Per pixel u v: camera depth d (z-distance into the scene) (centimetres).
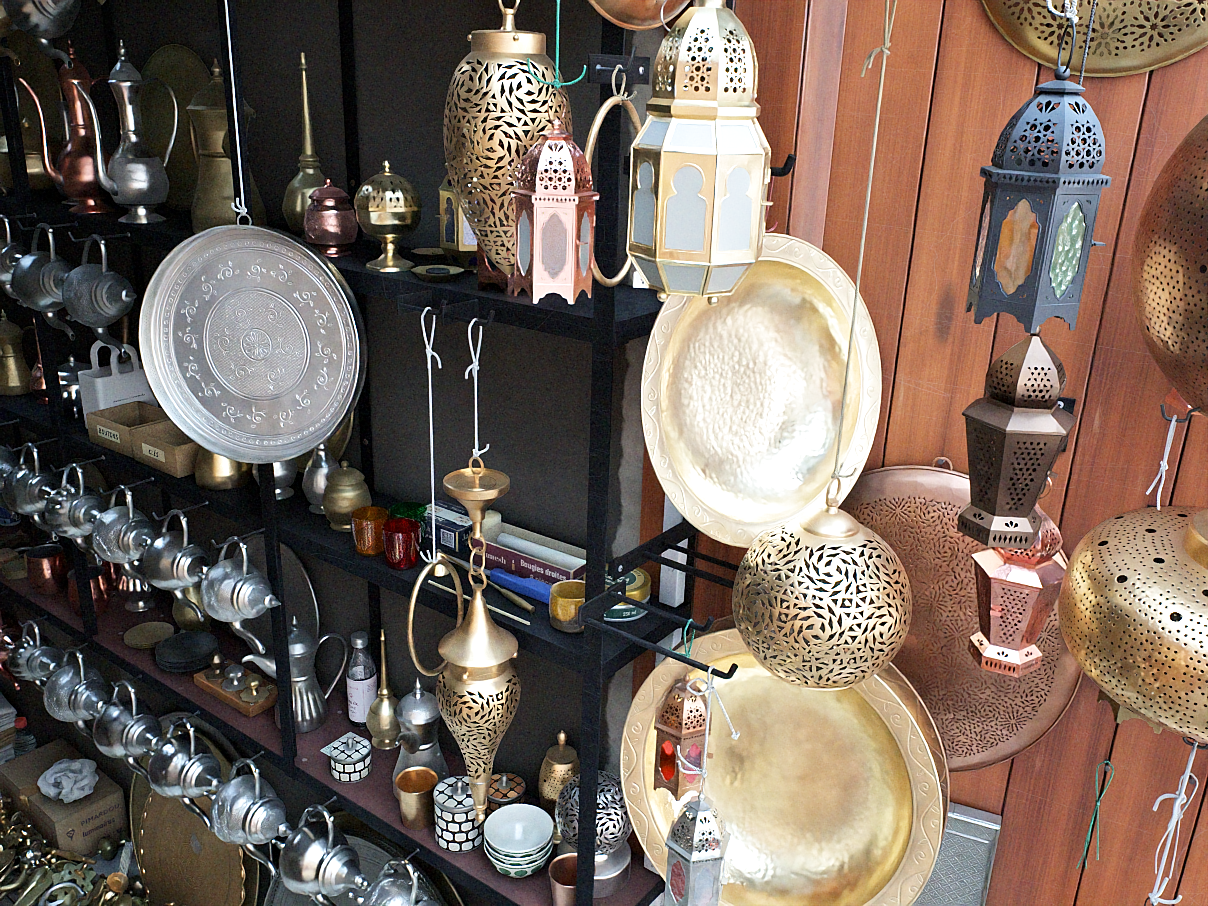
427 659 195.0
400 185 145.0
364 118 167.9
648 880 167.5
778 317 126.5
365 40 163.2
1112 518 96.0
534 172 97.6
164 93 197.6
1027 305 78.8
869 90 121.0
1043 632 126.6
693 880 124.2
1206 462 116.4
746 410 126.8
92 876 275.6
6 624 250.7
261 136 184.6
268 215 189.2
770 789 136.7
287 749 190.6
